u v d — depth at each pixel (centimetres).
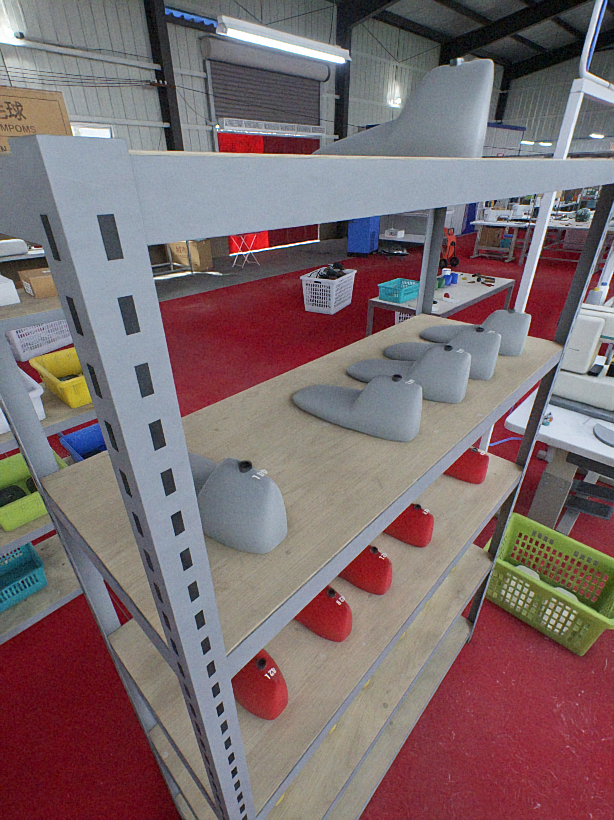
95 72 726.5
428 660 125.1
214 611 36.5
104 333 21.2
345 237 1300.4
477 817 133.1
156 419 25.3
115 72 747.2
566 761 145.3
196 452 71.0
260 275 834.0
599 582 188.4
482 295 376.5
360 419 74.6
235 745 48.7
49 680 169.9
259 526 49.7
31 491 188.8
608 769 143.5
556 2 1150.9
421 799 136.8
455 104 52.4
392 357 104.4
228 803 52.8
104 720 157.3
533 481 273.5
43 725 156.3
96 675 171.2
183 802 129.3
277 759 68.6
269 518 49.7
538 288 713.1
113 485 63.8
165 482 27.5
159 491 27.4
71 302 21.3
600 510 229.0
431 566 101.3
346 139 61.9
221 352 476.9
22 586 187.8
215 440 74.2
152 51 775.2
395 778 141.4
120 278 20.9
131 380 23.2
